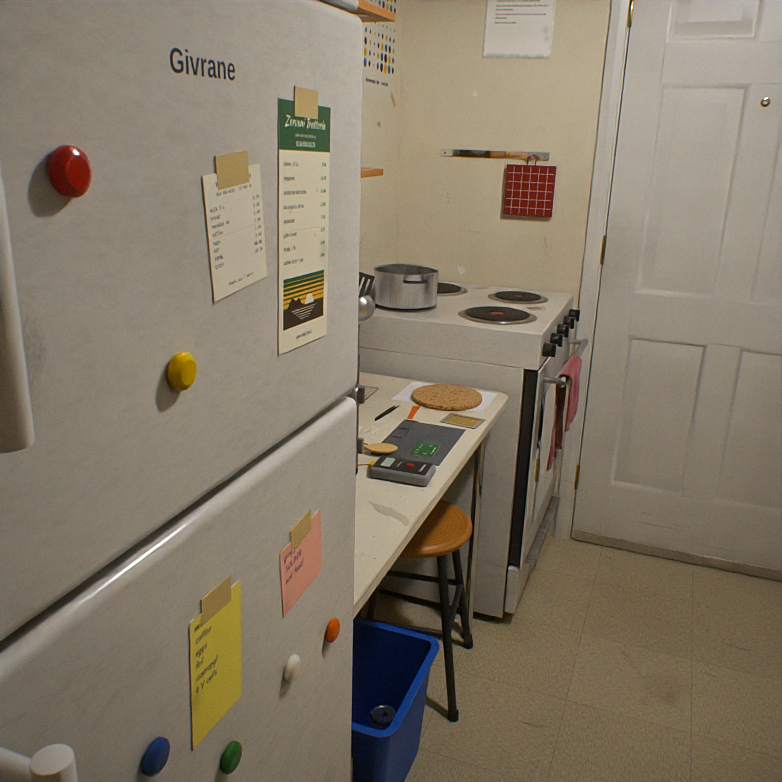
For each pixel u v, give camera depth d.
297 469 0.757
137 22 0.461
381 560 1.220
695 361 2.473
